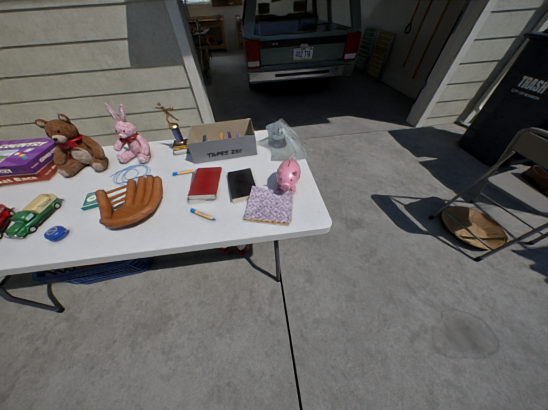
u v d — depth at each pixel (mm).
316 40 2641
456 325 1037
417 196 1690
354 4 2479
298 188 786
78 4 1379
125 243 641
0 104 1782
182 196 784
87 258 610
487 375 900
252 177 814
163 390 914
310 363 957
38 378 964
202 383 925
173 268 1332
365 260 1310
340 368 940
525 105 1584
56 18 1419
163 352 1014
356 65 4498
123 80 1757
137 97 1876
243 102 3406
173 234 657
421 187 1764
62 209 763
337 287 1198
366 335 1025
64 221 719
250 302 1162
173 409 870
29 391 933
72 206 772
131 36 1539
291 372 938
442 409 834
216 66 5354
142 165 939
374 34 3812
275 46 2635
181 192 801
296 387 922
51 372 978
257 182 823
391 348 983
